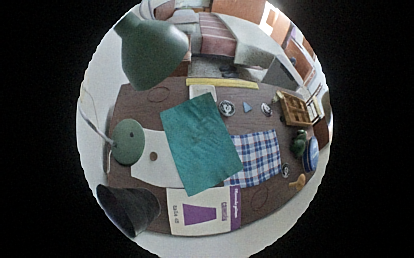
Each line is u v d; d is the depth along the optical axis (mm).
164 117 367
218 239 218
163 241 182
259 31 1538
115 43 292
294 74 863
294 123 413
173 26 125
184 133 356
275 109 449
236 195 297
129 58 110
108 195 128
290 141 399
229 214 271
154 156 314
